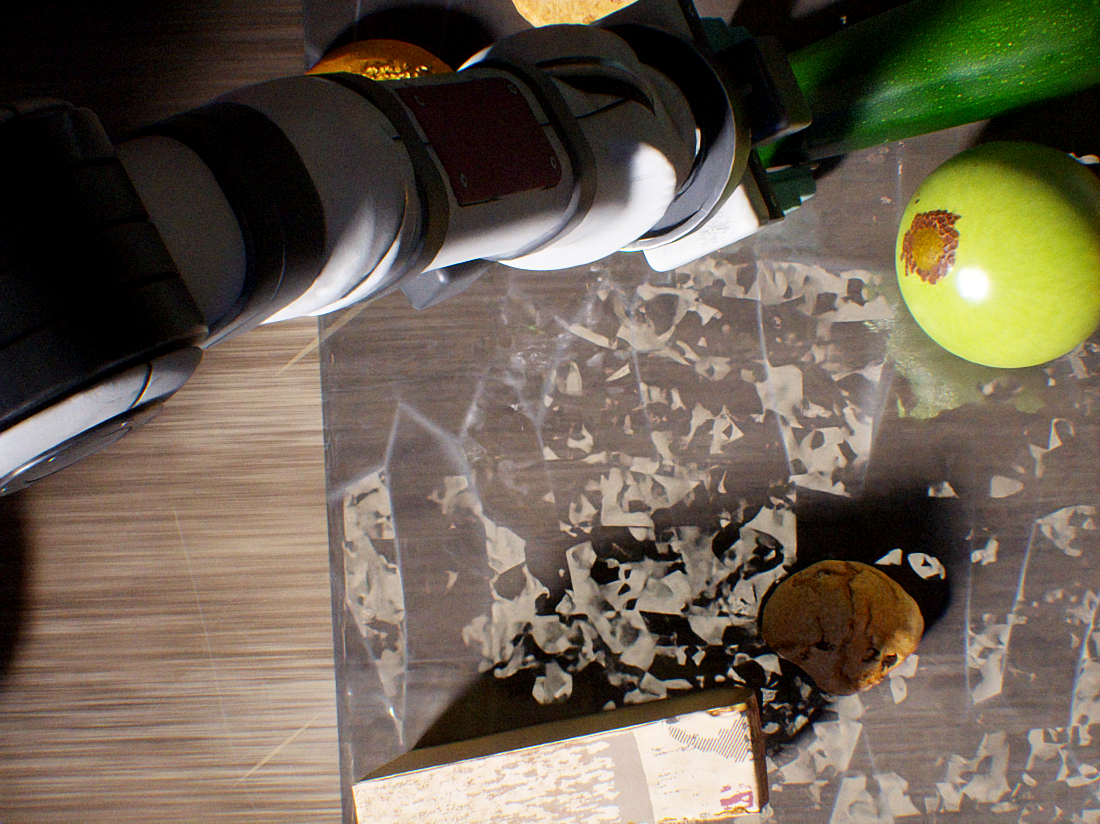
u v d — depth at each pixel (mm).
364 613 1154
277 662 1154
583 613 1153
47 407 634
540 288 1156
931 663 1150
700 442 1154
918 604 1151
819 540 1152
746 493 1153
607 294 1156
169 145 676
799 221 1155
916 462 1152
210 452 1157
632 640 1152
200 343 664
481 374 1156
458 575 1154
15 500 1158
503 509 1154
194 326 645
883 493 1152
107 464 1157
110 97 1161
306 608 1155
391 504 1155
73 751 1155
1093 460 1151
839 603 1117
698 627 1152
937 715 1150
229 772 1154
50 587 1157
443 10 1159
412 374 1156
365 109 713
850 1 1157
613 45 897
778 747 1150
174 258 658
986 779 1149
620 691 1152
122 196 644
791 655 1129
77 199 631
